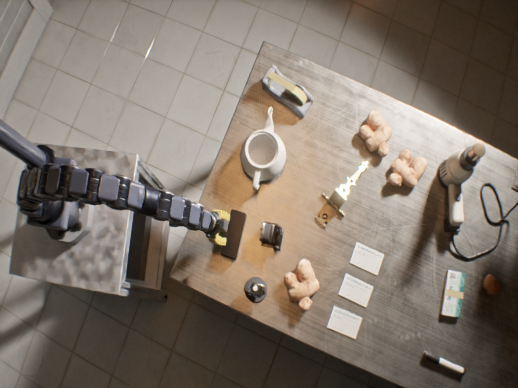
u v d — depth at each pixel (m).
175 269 1.489
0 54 2.264
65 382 2.212
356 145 1.535
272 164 1.449
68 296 2.284
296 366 2.192
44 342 2.248
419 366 1.410
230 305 1.464
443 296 1.437
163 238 2.176
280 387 2.178
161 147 2.394
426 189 1.502
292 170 1.528
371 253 1.472
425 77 2.408
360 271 1.467
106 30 2.519
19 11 2.280
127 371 2.213
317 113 1.557
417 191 1.502
